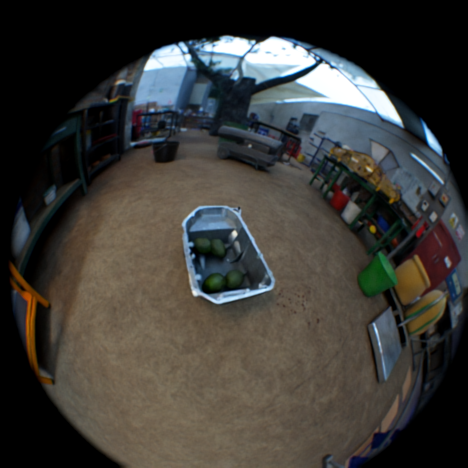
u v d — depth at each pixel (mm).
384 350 478
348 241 1219
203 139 2632
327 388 396
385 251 1824
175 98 3350
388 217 1997
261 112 5751
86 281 369
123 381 250
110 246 498
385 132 1031
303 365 451
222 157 1575
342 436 203
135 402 222
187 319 453
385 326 593
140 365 310
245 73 1665
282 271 698
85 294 343
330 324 593
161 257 556
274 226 907
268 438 243
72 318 262
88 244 453
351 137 2184
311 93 1970
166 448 135
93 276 396
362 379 428
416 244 1352
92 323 305
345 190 2712
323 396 372
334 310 650
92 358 235
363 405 319
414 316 498
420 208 570
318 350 501
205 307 497
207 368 377
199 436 214
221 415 287
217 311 501
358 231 1567
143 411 213
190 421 247
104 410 132
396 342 540
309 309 612
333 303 676
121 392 221
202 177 1089
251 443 223
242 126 2031
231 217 647
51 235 334
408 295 652
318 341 527
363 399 346
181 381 328
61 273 309
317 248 921
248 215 896
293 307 596
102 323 326
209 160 1455
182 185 934
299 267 752
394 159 634
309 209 1308
